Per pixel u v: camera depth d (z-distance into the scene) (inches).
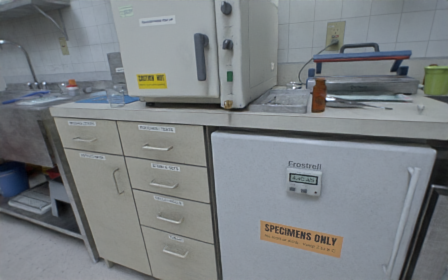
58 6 56.48
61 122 36.25
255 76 27.64
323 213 24.95
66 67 64.94
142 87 27.96
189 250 35.59
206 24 22.45
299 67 42.01
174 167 30.58
